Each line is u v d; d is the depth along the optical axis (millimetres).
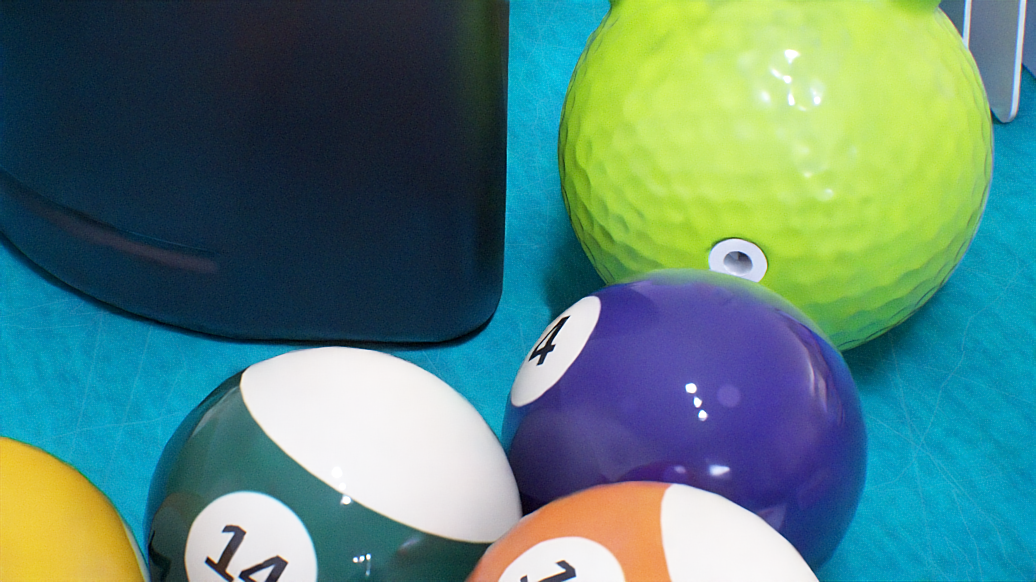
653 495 419
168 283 549
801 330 462
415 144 524
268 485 432
